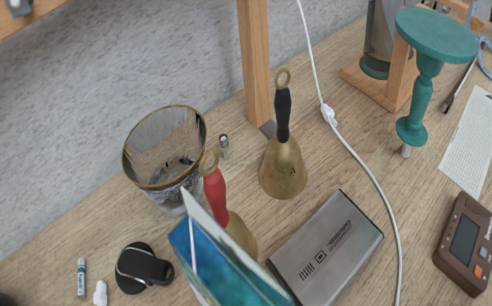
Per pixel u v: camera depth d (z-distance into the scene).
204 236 0.177
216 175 0.227
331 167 0.360
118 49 0.334
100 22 0.303
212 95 0.471
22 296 0.271
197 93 0.449
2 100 0.252
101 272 0.293
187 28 0.388
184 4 0.369
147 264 0.279
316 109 0.435
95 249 0.313
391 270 0.263
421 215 0.296
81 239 0.323
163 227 0.328
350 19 0.640
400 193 0.320
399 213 0.304
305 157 0.376
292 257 0.277
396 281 0.255
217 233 0.158
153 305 0.268
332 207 0.308
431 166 0.338
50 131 0.309
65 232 0.331
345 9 0.610
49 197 0.340
